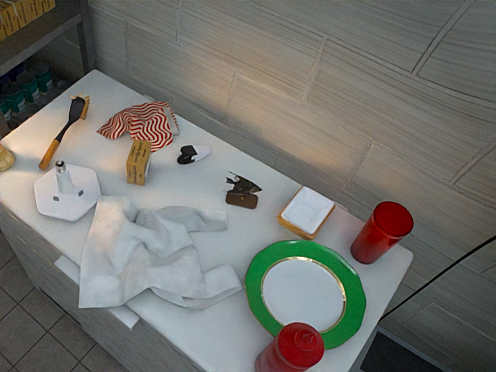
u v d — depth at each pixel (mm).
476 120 789
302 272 974
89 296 986
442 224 992
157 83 1386
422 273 1145
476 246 967
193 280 948
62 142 1227
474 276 1027
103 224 1032
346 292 929
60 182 1057
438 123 838
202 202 1094
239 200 1083
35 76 1631
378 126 946
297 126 1117
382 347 1276
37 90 1650
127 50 1379
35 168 1184
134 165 1066
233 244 1027
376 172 1036
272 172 1129
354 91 929
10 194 1143
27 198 1133
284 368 739
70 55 1621
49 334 1829
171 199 1105
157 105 1279
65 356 1777
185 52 1209
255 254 1010
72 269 1039
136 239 976
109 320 1256
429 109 832
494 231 914
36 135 1247
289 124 1131
